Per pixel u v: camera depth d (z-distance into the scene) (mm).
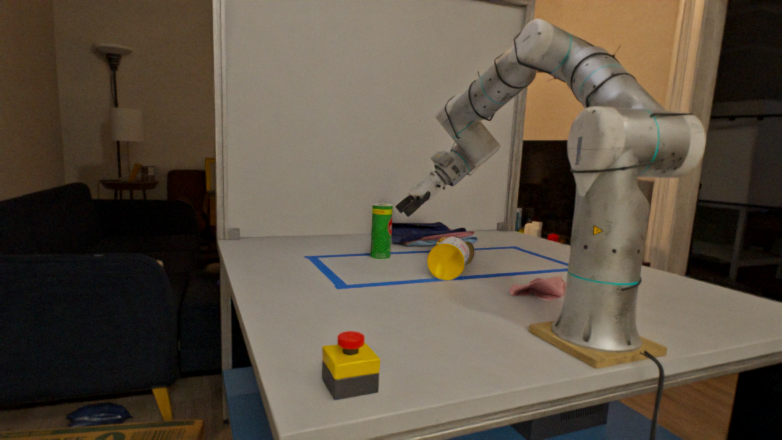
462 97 1357
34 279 1588
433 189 1499
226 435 1774
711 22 2607
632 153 787
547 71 1128
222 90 1634
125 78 3971
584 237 843
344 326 938
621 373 804
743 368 965
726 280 3668
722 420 2031
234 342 1972
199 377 2202
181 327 1900
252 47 1684
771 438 1341
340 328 927
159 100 4100
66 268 1615
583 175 827
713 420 2028
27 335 1608
